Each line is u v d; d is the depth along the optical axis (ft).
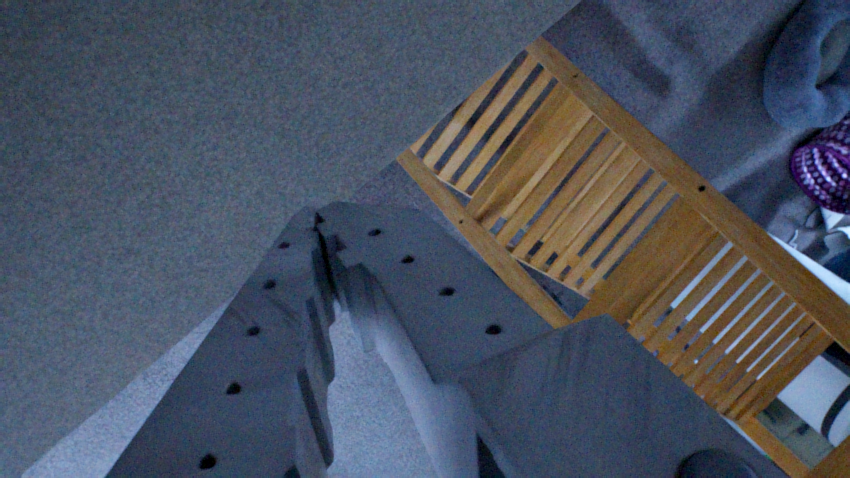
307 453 0.249
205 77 0.625
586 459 0.166
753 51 5.363
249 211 0.729
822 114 5.655
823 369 4.909
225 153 0.678
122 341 0.755
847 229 7.591
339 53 0.670
